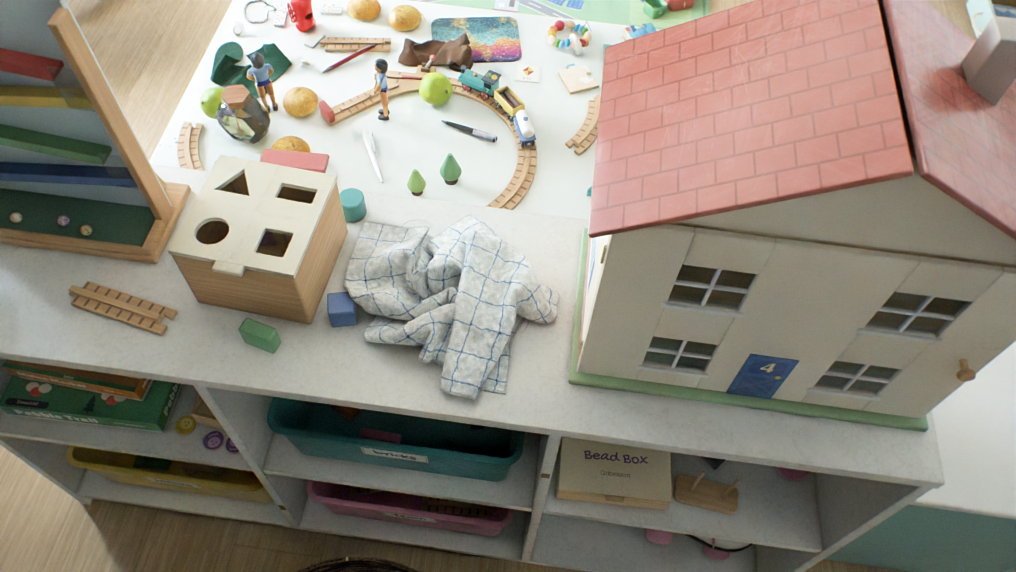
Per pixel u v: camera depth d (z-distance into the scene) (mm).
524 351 1074
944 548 1522
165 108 2403
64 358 1044
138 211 1165
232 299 1068
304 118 1605
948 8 2810
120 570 1653
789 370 959
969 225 715
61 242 1124
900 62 705
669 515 1327
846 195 704
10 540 1679
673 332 924
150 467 1685
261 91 1556
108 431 1375
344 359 1058
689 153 754
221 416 1148
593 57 1739
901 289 794
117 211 1163
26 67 910
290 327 1083
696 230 765
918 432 1028
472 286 1061
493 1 2737
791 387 999
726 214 748
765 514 1333
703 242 773
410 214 1199
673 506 1336
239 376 1039
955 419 1409
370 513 1596
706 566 1624
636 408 1033
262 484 1413
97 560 1663
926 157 638
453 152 1567
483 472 1297
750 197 690
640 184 762
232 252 993
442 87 1591
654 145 782
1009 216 679
